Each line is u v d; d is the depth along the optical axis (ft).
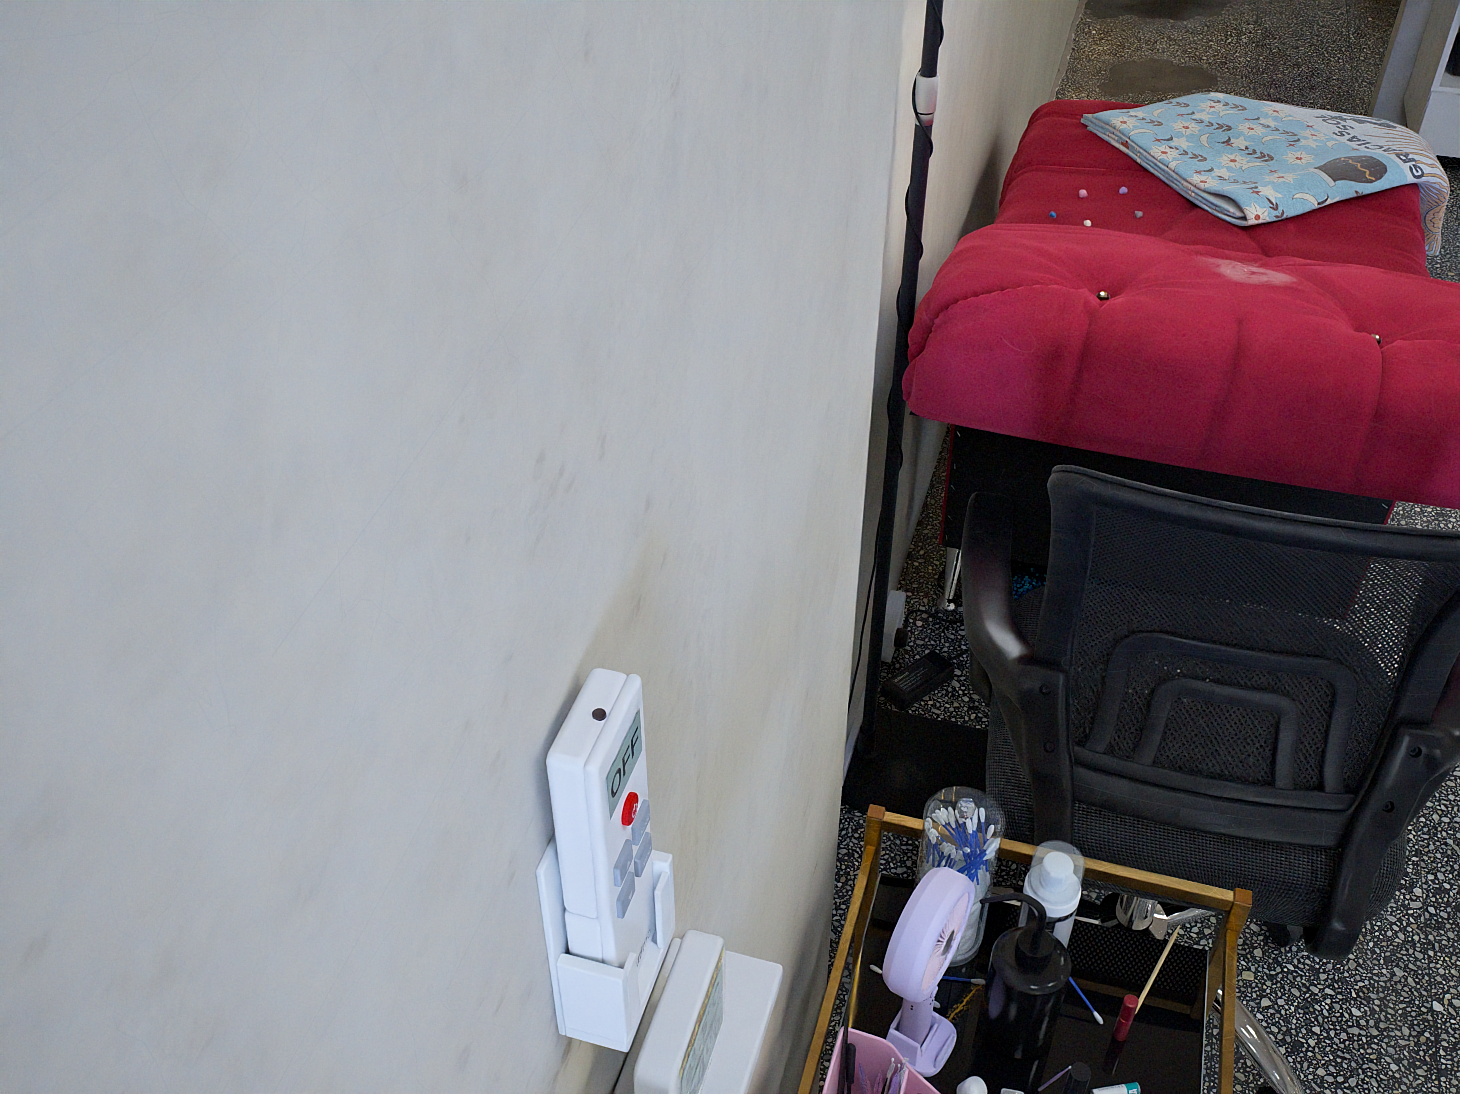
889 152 3.076
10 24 0.646
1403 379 5.031
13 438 0.696
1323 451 5.177
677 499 1.917
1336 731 4.883
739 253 1.993
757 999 2.303
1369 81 14.943
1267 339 5.135
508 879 1.536
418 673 1.209
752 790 2.907
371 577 1.092
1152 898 5.109
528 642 1.458
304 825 1.062
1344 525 4.036
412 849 1.267
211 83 0.793
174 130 0.770
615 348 1.550
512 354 1.277
